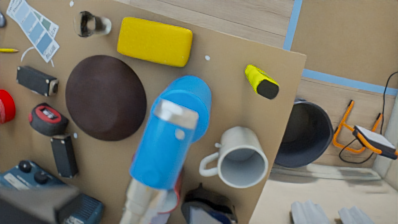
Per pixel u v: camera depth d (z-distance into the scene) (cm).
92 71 40.4
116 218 39.9
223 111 44.2
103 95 39.0
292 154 100.7
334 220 65.4
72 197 9.0
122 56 45.0
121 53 41.4
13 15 45.0
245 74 45.2
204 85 42.3
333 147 114.7
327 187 91.8
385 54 121.7
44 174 37.1
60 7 45.8
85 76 39.6
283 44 121.4
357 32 122.9
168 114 18.9
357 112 117.4
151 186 15.9
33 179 34.8
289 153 101.8
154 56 40.9
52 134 37.7
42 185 34.8
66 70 44.2
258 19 122.7
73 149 41.8
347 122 116.6
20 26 44.8
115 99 39.0
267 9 123.4
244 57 45.6
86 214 33.7
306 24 122.8
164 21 46.1
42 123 36.5
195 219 9.3
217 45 45.7
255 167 37.9
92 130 38.1
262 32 121.9
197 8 122.6
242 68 45.3
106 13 45.9
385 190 88.4
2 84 43.0
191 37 42.9
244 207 41.4
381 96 118.7
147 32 41.3
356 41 122.3
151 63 45.0
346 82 119.4
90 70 40.6
